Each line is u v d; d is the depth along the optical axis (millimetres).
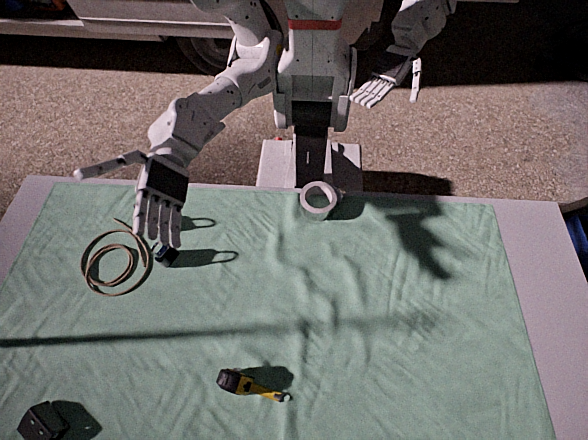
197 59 2133
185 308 757
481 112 2156
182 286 783
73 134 2078
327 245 831
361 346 712
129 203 898
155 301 765
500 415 651
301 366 692
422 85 2287
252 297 769
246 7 671
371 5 1729
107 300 767
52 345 719
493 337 723
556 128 2083
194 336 727
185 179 558
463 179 1893
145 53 2477
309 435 636
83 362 702
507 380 681
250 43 748
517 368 692
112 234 851
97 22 1866
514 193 1844
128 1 1730
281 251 822
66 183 931
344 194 909
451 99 2217
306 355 705
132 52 2483
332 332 727
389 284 783
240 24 704
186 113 568
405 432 638
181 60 2434
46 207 893
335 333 727
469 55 2446
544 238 841
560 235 845
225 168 1940
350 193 911
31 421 650
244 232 852
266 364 692
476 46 2499
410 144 2024
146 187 489
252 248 830
